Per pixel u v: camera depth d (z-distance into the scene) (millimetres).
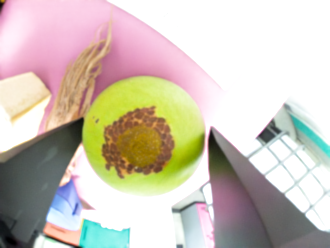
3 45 55
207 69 98
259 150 823
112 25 77
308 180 404
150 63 95
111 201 219
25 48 68
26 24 55
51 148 51
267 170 698
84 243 610
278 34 78
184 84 106
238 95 115
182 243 1441
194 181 189
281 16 65
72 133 65
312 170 401
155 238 975
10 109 51
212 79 105
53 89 97
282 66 97
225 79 104
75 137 68
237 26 78
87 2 62
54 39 73
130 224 330
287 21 68
